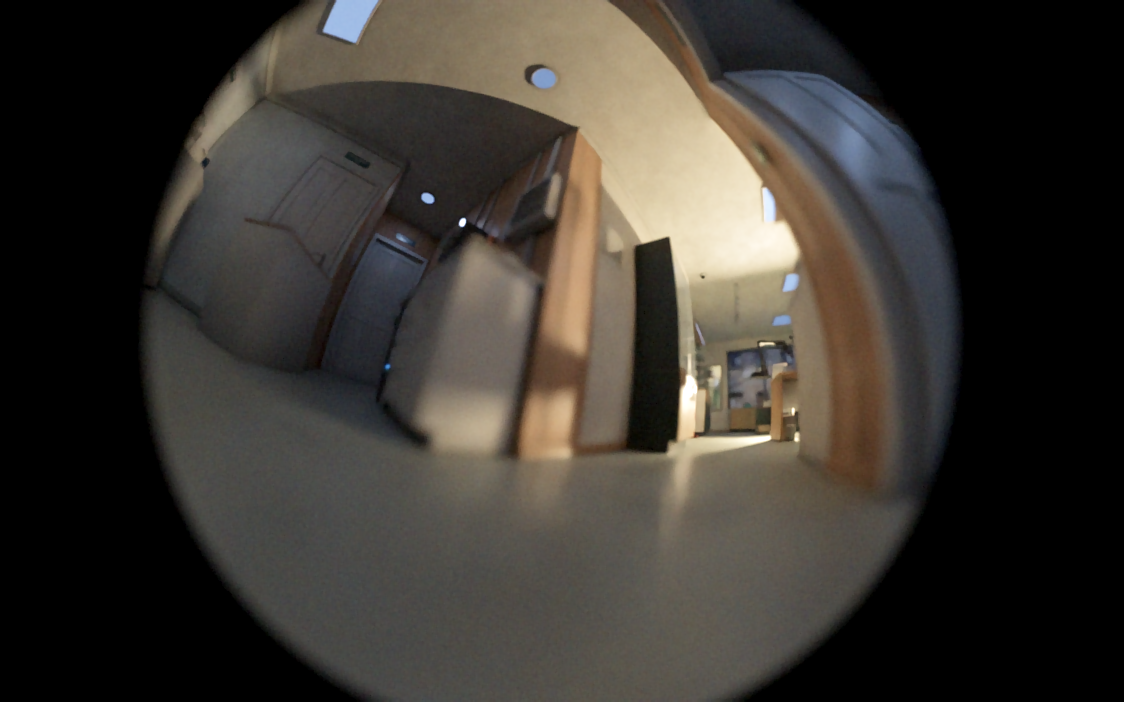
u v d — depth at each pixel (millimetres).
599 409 1348
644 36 698
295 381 786
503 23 701
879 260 152
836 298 394
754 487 459
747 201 1879
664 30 579
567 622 106
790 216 631
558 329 1140
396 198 2693
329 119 1162
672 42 661
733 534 236
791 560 97
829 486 242
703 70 619
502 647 67
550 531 312
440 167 2236
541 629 95
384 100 1231
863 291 231
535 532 302
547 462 889
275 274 679
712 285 3614
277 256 656
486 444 812
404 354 991
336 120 1229
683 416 1494
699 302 4243
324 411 590
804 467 497
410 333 1027
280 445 216
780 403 1640
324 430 425
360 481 284
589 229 1507
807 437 616
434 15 492
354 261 2355
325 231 1478
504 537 270
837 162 206
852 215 211
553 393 1062
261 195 799
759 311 3932
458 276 807
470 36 787
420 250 3322
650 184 2163
